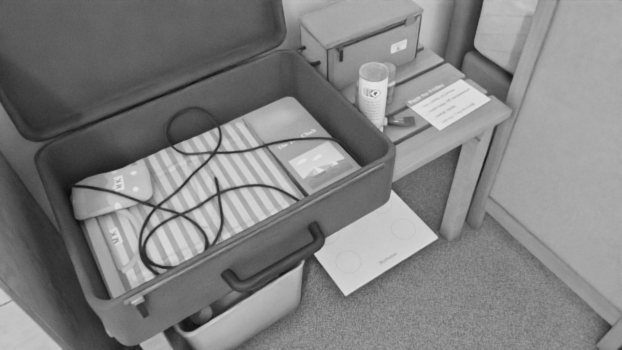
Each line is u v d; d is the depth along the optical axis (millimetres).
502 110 1046
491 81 1337
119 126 896
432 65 1151
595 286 1102
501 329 1207
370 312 1246
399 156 972
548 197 1107
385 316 1237
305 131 977
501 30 1238
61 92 854
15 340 604
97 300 657
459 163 1174
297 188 891
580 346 1174
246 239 716
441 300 1260
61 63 830
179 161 939
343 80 1085
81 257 712
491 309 1240
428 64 1153
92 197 848
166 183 907
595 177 976
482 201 1302
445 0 1345
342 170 909
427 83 1110
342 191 785
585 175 994
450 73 1130
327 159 927
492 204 1274
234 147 962
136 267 797
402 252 1326
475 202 1330
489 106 1055
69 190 920
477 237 1377
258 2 963
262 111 1049
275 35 1007
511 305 1245
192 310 762
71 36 817
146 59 904
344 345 1194
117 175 883
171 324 754
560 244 1138
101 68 869
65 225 738
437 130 1014
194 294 737
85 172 918
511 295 1263
